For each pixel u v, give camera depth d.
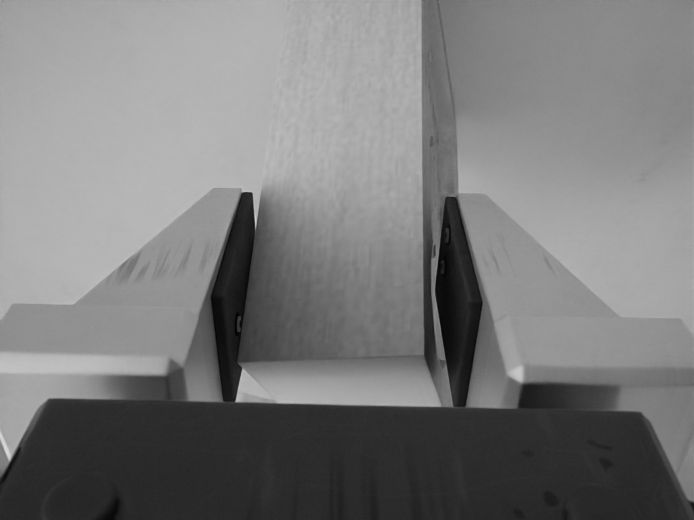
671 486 0.061
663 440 0.080
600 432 0.066
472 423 0.067
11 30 0.214
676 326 0.082
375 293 0.108
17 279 0.369
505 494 0.060
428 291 0.113
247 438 0.065
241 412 0.067
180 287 0.094
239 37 0.212
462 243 0.108
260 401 1.383
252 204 0.122
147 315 0.082
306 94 0.134
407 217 0.114
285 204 0.121
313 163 0.125
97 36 0.215
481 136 0.247
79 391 0.077
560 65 0.216
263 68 0.223
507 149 0.253
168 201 0.295
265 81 0.228
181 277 0.096
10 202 0.302
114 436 0.064
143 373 0.075
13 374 0.076
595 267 0.326
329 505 0.059
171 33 0.212
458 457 0.063
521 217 0.292
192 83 0.231
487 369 0.087
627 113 0.233
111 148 0.264
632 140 0.245
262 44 0.214
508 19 0.201
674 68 0.214
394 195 0.117
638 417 0.068
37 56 0.224
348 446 0.064
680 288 0.340
